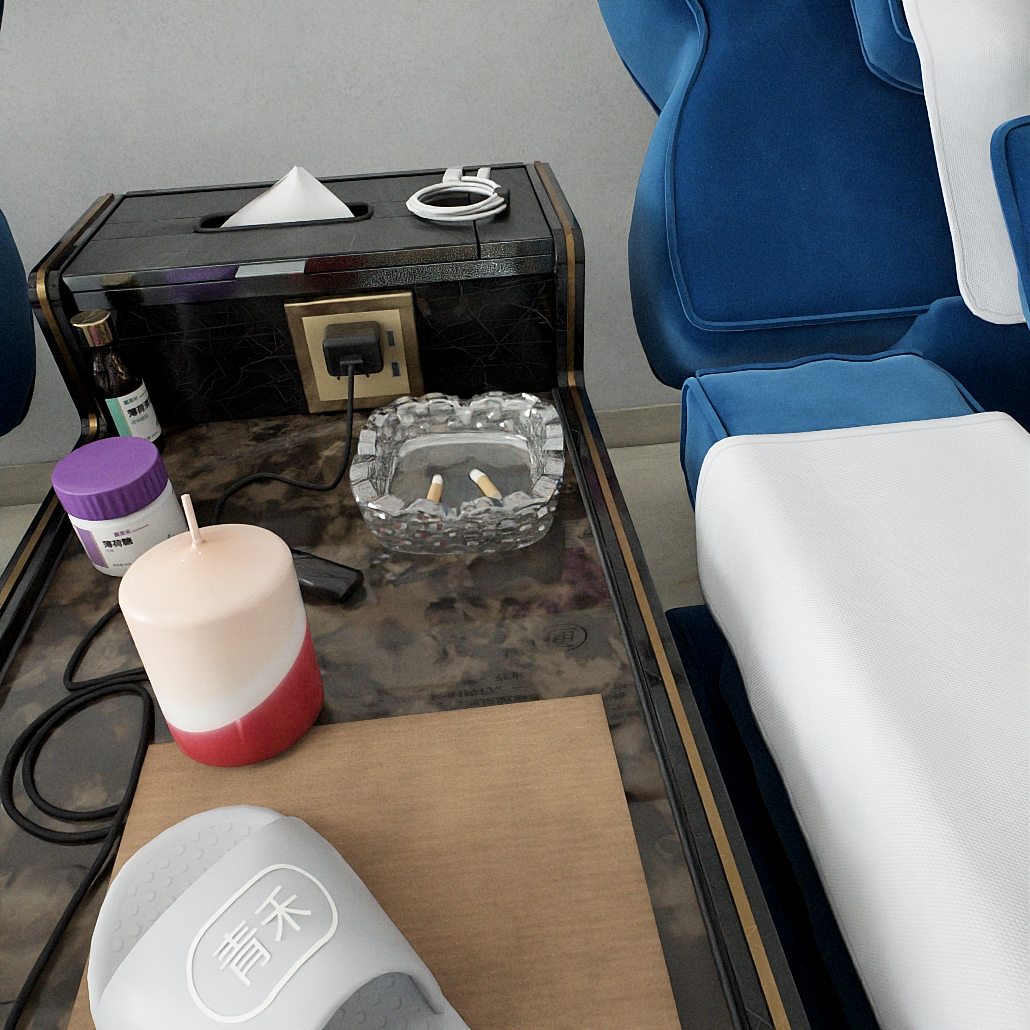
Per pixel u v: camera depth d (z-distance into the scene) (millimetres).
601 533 465
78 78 1026
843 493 421
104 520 443
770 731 395
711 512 455
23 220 1124
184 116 1066
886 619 354
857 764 310
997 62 522
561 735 366
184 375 573
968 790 291
